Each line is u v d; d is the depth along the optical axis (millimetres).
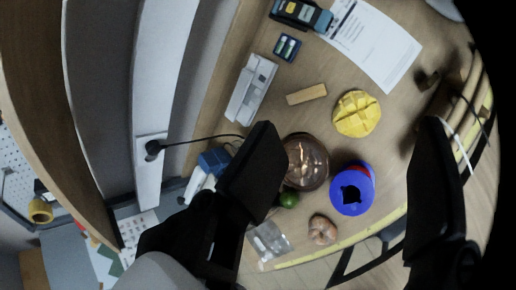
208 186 643
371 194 188
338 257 990
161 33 209
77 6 139
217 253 63
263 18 334
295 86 341
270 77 375
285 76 354
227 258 59
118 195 674
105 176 539
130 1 196
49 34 104
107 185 581
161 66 260
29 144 91
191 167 778
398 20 82
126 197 647
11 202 253
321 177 325
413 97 124
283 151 76
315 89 296
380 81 176
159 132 384
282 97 380
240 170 57
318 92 293
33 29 59
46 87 131
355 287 290
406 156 162
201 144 677
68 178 202
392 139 185
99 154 452
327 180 328
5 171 198
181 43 243
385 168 206
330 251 333
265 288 1897
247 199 59
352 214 221
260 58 369
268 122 70
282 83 367
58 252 454
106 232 391
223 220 57
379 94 187
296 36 289
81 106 309
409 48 93
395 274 178
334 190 250
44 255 403
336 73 250
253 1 282
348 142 270
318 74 284
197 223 52
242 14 307
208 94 484
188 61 393
